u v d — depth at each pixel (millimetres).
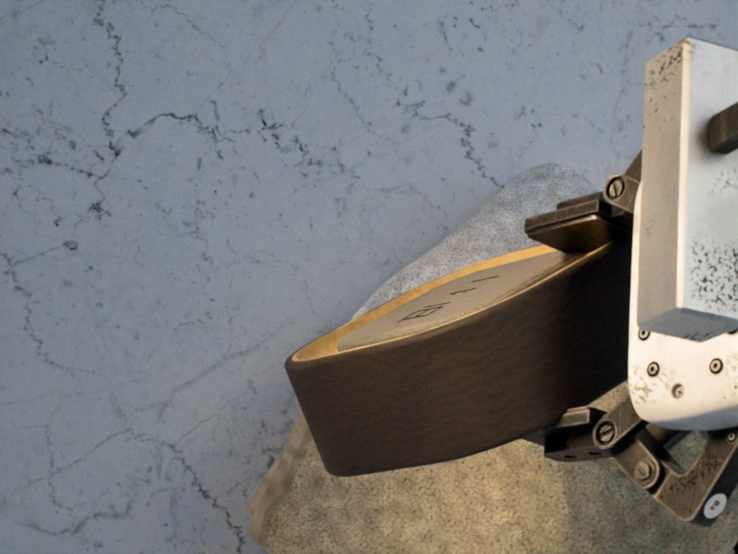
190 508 974
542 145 1059
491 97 1070
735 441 649
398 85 1072
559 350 699
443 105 1068
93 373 1001
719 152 567
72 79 1068
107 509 973
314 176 1049
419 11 1091
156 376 1001
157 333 1011
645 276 569
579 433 700
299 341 1011
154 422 991
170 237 1032
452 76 1075
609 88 1074
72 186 1043
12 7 1085
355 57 1078
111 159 1050
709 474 653
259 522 911
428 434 705
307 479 928
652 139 581
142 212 1038
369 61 1077
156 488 978
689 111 568
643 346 662
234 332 1012
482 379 692
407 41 1083
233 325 1013
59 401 995
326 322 1015
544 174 1009
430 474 930
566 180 1008
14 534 966
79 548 964
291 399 998
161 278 1023
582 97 1072
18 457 982
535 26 1089
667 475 667
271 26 1085
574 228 727
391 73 1075
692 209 559
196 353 1007
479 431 695
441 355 693
